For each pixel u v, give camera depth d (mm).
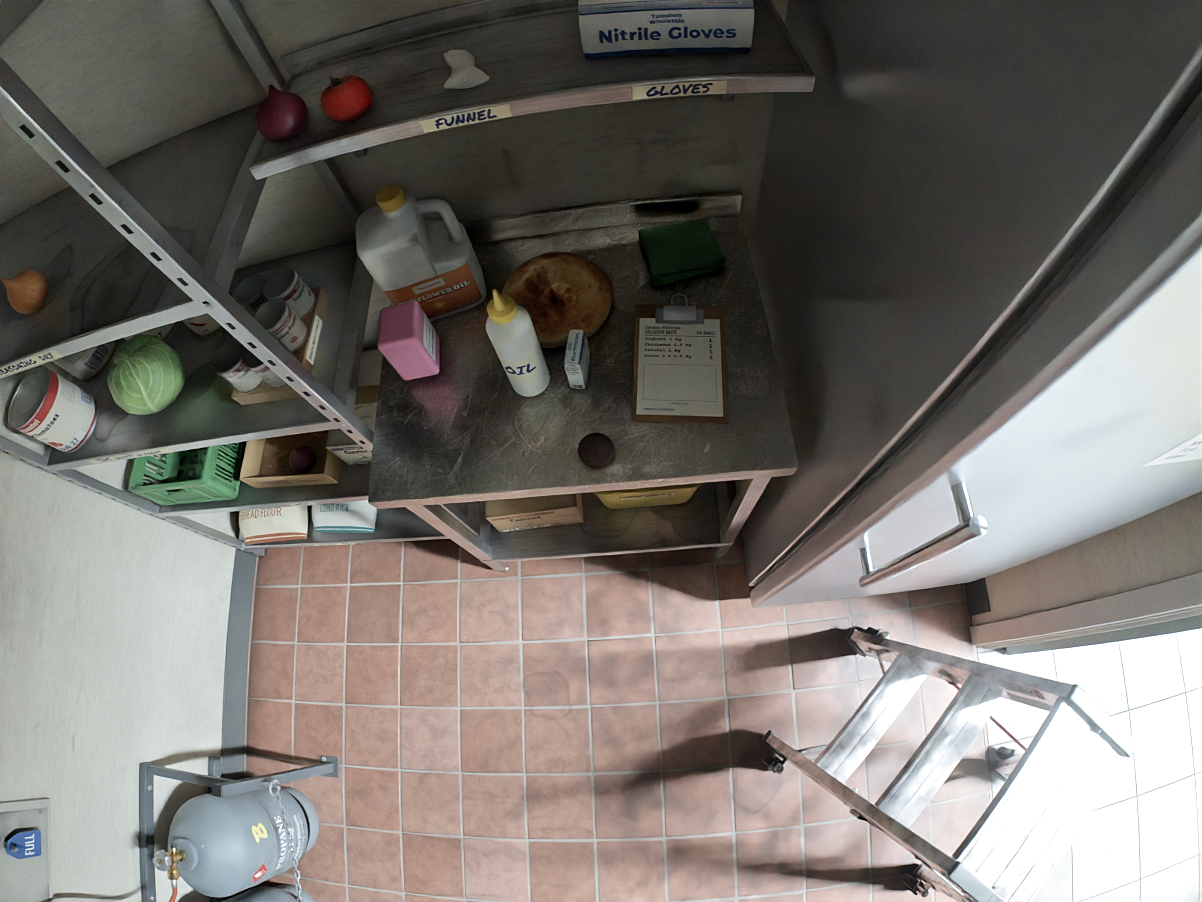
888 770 1430
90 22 553
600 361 1006
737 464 907
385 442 1014
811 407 866
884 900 1296
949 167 381
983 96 310
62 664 1078
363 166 938
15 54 551
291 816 1456
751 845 1424
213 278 614
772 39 589
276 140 631
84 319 646
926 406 497
